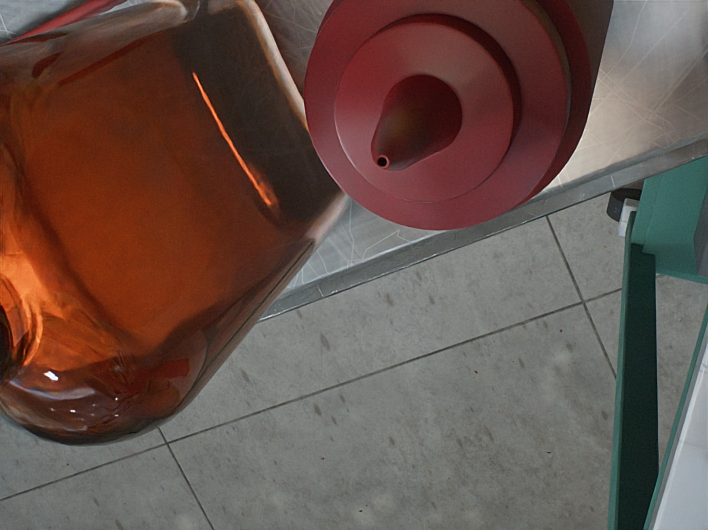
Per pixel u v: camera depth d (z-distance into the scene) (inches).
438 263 53.63
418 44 7.51
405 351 55.59
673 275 42.98
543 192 14.90
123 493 62.63
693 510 18.45
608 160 14.51
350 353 56.35
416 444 57.20
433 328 54.82
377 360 56.12
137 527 63.19
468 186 7.76
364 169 7.90
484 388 55.26
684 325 51.79
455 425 56.31
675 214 41.49
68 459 62.74
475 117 7.59
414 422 56.81
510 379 54.77
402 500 58.51
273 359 57.51
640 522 25.29
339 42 8.01
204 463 60.67
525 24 7.66
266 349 57.41
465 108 7.58
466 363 55.04
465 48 7.45
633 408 30.38
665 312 51.80
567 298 52.68
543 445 55.53
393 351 55.74
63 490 63.56
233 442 59.78
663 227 41.76
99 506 63.33
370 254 15.73
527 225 51.96
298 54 15.02
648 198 42.22
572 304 52.77
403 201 8.30
